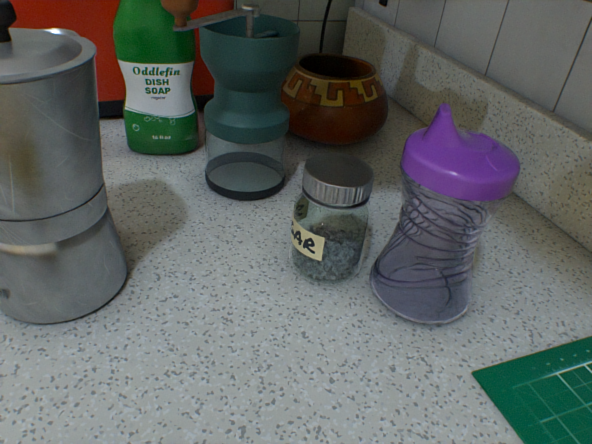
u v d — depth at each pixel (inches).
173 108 19.26
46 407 10.69
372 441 10.71
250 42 14.59
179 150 20.39
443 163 11.22
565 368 12.73
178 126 19.71
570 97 18.08
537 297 15.12
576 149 17.26
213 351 12.36
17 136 9.60
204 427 10.65
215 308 13.59
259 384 11.68
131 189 18.16
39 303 12.10
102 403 10.90
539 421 11.35
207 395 11.31
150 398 11.11
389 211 18.43
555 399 11.89
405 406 11.52
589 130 17.53
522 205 19.66
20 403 10.71
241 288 14.33
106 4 19.89
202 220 16.94
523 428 11.16
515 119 19.75
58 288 12.05
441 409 11.53
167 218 16.86
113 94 22.05
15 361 11.59
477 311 14.38
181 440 10.36
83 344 12.18
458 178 11.01
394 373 12.28
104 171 19.04
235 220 17.11
